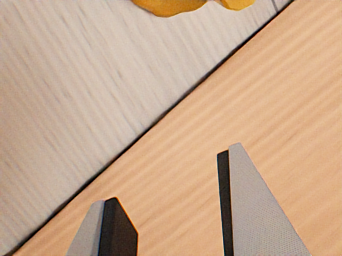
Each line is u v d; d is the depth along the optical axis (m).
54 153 0.254
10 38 0.227
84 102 0.254
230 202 0.106
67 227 0.255
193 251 0.238
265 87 0.270
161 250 0.241
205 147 0.261
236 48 0.288
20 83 0.236
